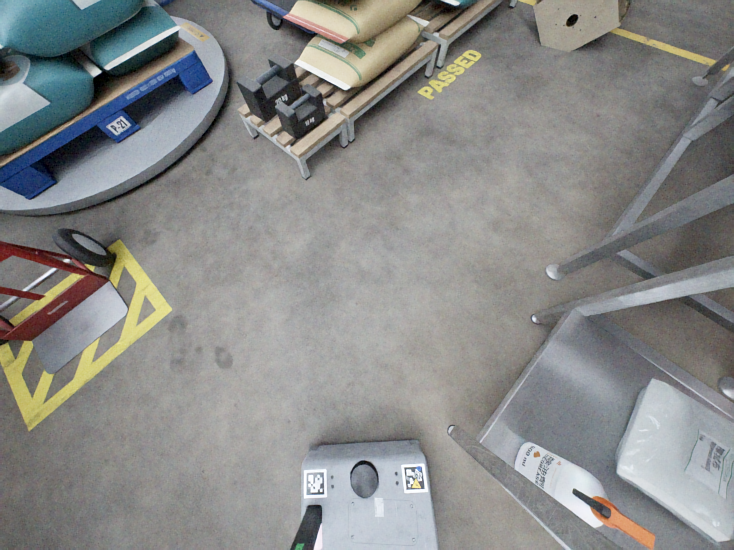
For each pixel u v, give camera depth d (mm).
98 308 989
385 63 1091
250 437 799
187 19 1736
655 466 492
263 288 979
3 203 1128
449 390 808
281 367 869
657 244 935
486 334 862
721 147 1069
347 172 1157
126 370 901
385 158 1172
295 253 1025
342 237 1037
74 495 774
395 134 1222
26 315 1005
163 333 941
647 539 331
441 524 692
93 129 1268
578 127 1161
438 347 857
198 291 993
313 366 863
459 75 1343
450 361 839
